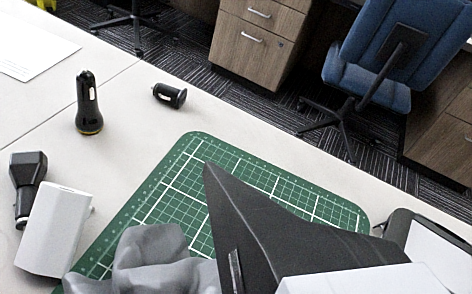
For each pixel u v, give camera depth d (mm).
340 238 82
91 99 341
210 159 384
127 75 457
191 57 2191
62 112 383
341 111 1837
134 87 443
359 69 1615
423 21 1214
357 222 372
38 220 254
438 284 72
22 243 254
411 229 365
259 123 453
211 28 2530
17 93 387
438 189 1870
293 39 1719
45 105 384
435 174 1890
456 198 1854
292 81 2284
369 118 2198
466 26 1175
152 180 345
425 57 1310
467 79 1524
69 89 412
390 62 1319
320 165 425
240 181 107
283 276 68
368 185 421
